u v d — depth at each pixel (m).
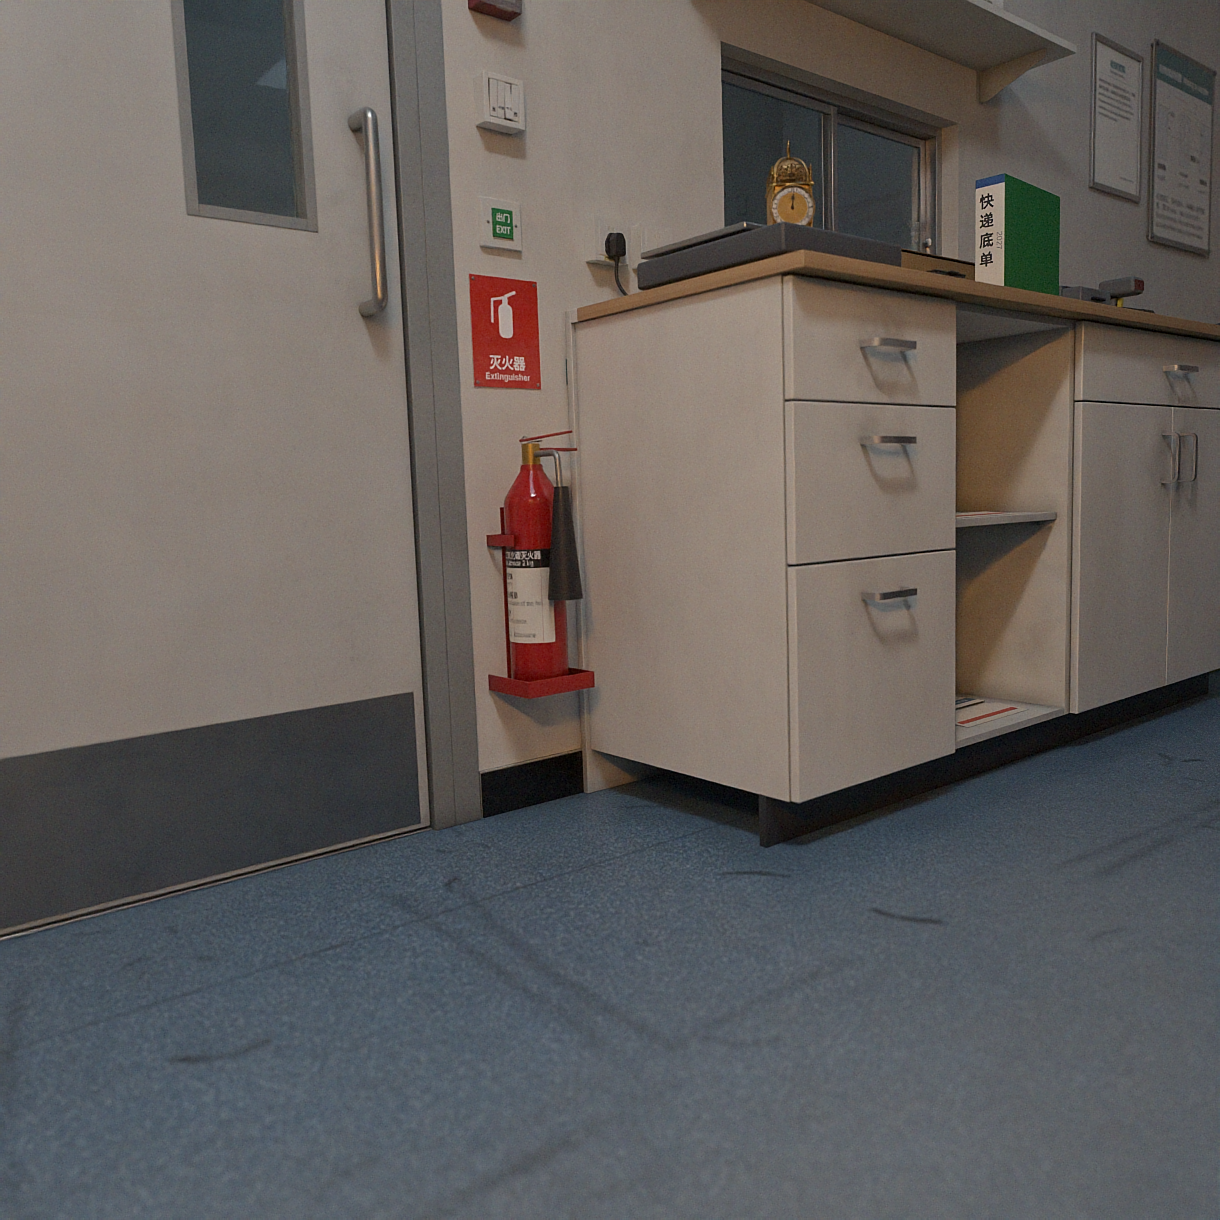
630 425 1.919
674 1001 1.240
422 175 1.806
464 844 1.829
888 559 1.803
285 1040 1.181
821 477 1.677
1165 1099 1.012
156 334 1.560
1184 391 2.497
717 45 2.236
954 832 1.804
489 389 1.932
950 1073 1.070
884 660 1.814
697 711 1.854
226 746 1.664
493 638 1.973
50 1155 0.984
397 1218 0.882
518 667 1.924
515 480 1.912
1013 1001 1.213
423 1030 1.193
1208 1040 1.115
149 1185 0.936
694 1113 1.016
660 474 1.869
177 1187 0.932
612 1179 0.922
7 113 1.421
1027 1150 0.943
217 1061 1.141
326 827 1.782
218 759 1.658
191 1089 1.088
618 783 2.161
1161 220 3.551
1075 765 2.198
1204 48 3.711
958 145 2.812
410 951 1.403
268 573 1.691
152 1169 0.958
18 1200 0.921
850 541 1.734
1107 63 3.274
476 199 1.889
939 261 2.310
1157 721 2.565
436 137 1.817
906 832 1.813
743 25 2.281
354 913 1.539
